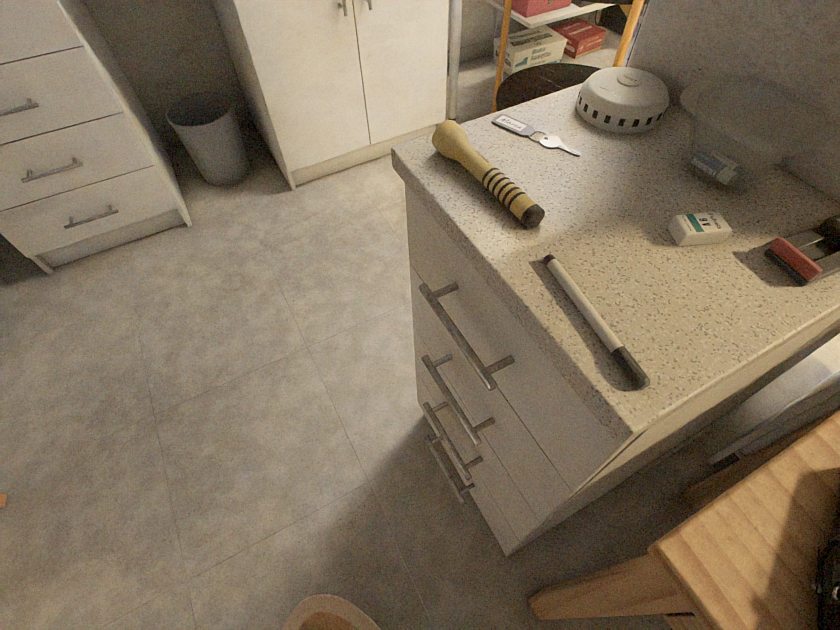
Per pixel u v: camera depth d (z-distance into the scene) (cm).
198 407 125.3
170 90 182.2
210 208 173.9
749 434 98.6
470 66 234.5
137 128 141.0
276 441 119.1
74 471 115.7
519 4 198.3
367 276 152.0
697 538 36.9
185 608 97.8
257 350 135.8
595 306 38.5
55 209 139.6
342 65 150.1
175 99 185.4
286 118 154.0
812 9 41.5
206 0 166.6
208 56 179.9
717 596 34.5
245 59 147.8
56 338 140.0
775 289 39.2
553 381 42.8
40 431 122.2
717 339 36.3
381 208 171.8
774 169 48.7
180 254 159.9
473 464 77.7
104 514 109.4
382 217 168.8
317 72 147.8
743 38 47.4
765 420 113.7
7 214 134.2
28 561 103.8
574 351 36.0
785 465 40.1
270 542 105.0
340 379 129.5
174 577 101.2
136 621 96.6
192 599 98.7
